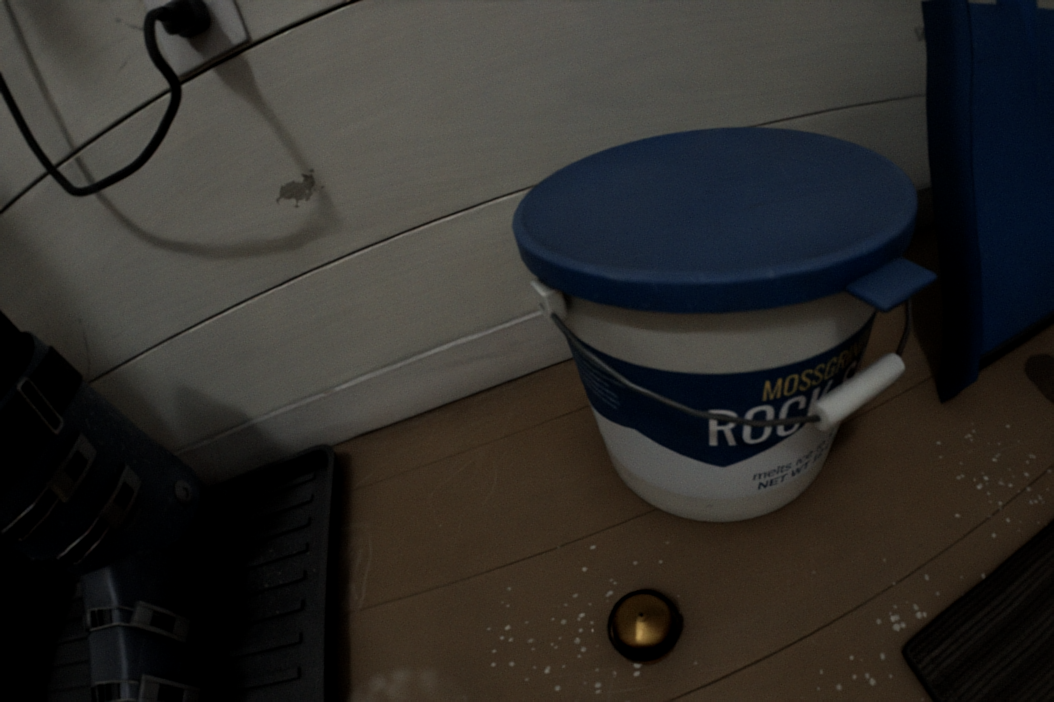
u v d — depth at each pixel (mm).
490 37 338
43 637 349
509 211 431
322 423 505
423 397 519
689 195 263
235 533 439
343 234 403
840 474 342
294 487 483
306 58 310
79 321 363
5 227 287
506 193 421
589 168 346
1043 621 196
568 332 252
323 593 342
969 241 282
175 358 419
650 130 415
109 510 263
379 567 387
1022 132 304
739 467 286
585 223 265
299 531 432
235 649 336
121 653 246
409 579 372
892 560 277
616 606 300
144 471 320
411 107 356
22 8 200
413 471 467
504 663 301
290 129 338
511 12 329
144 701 228
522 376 539
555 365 539
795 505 335
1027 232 329
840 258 177
